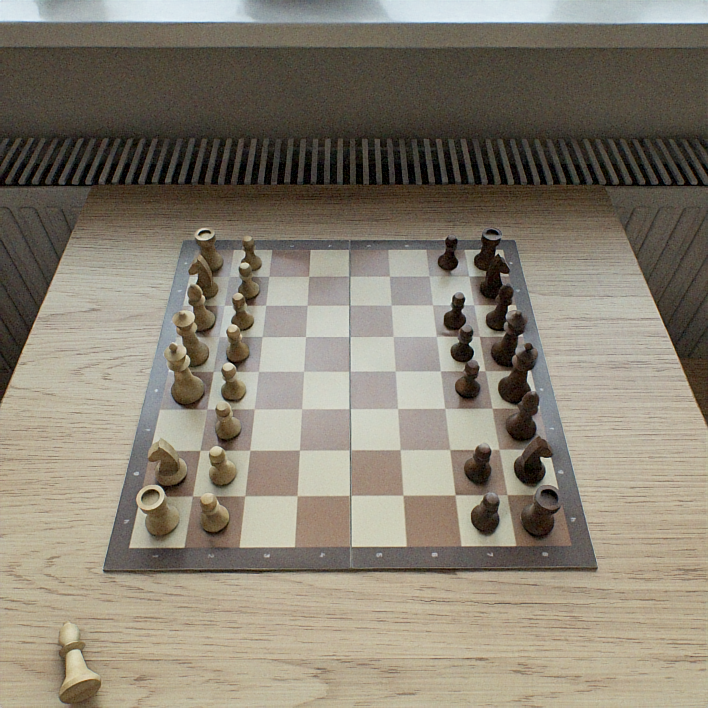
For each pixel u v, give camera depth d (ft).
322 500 1.476
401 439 1.581
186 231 2.089
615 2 2.060
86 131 2.886
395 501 1.475
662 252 2.905
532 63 2.657
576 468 1.541
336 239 2.067
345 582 1.364
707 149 2.822
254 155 2.716
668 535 1.434
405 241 2.051
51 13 1.986
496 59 2.643
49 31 1.969
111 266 1.981
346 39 1.995
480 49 2.610
